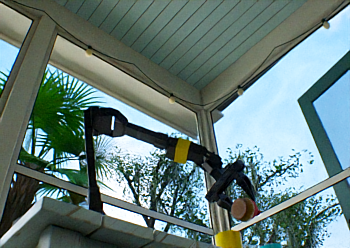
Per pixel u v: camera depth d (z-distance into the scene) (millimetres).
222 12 2132
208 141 2318
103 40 2119
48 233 459
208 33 2250
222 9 2116
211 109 2496
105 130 1000
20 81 1475
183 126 2979
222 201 904
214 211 1982
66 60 2342
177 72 2495
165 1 2049
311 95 2110
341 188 1714
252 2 2088
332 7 1920
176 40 2277
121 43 2248
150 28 2191
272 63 2186
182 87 2491
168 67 2453
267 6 2115
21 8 1792
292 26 2113
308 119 2077
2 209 1140
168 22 2171
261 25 2224
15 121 1343
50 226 464
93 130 980
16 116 1360
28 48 1645
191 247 578
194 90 2596
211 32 2245
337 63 1980
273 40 2207
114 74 2474
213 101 2475
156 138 967
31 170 1319
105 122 972
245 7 2113
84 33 2019
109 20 2122
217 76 2552
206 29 2224
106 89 2571
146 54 2350
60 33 1912
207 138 2337
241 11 2134
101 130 995
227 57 2417
